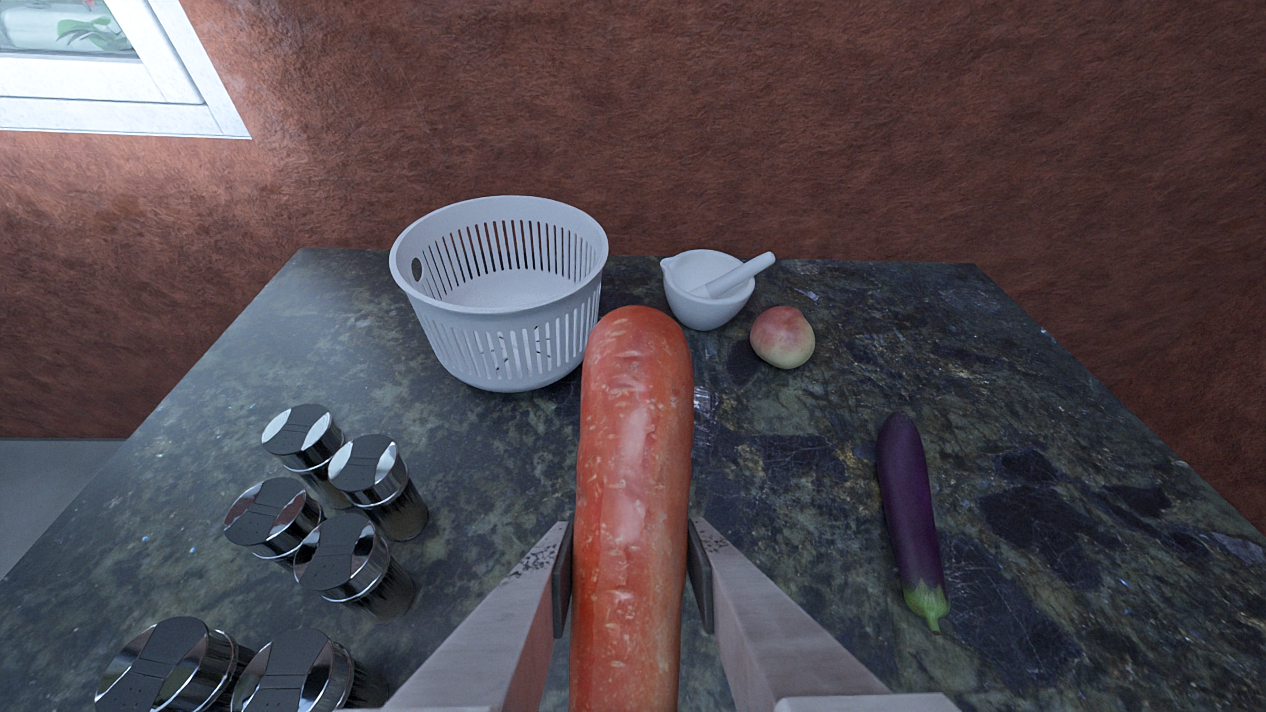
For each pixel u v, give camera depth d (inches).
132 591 14.71
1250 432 38.13
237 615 14.36
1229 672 14.48
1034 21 24.43
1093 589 16.15
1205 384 41.00
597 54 25.10
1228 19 24.56
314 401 20.55
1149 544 17.46
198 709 10.18
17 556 42.03
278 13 23.45
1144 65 26.09
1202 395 41.19
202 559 15.51
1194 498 19.01
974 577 16.26
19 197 30.38
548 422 20.31
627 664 4.04
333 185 30.25
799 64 25.67
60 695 12.76
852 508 17.97
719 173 30.24
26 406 46.80
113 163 28.87
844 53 25.32
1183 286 38.37
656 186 30.81
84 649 13.54
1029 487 19.03
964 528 17.58
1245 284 38.36
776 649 2.85
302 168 29.37
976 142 29.11
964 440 20.65
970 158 29.87
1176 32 24.94
